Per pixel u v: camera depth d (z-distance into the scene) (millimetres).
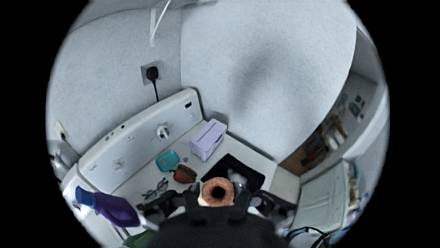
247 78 386
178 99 463
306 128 315
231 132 609
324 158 1417
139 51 312
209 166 415
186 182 302
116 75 271
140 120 327
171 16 311
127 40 227
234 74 411
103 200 79
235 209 53
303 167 1300
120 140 254
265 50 283
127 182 260
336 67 137
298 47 205
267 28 229
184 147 467
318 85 219
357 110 719
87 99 167
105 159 192
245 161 452
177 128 485
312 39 154
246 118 492
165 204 65
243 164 416
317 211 354
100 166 166
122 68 282
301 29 159
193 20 350
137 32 241
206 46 407
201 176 375
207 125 457
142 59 350
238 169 406
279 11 162
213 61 434
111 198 122
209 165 418
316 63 189
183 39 452
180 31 419
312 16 98
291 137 380
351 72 881
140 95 441
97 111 235
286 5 130
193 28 380
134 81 372
